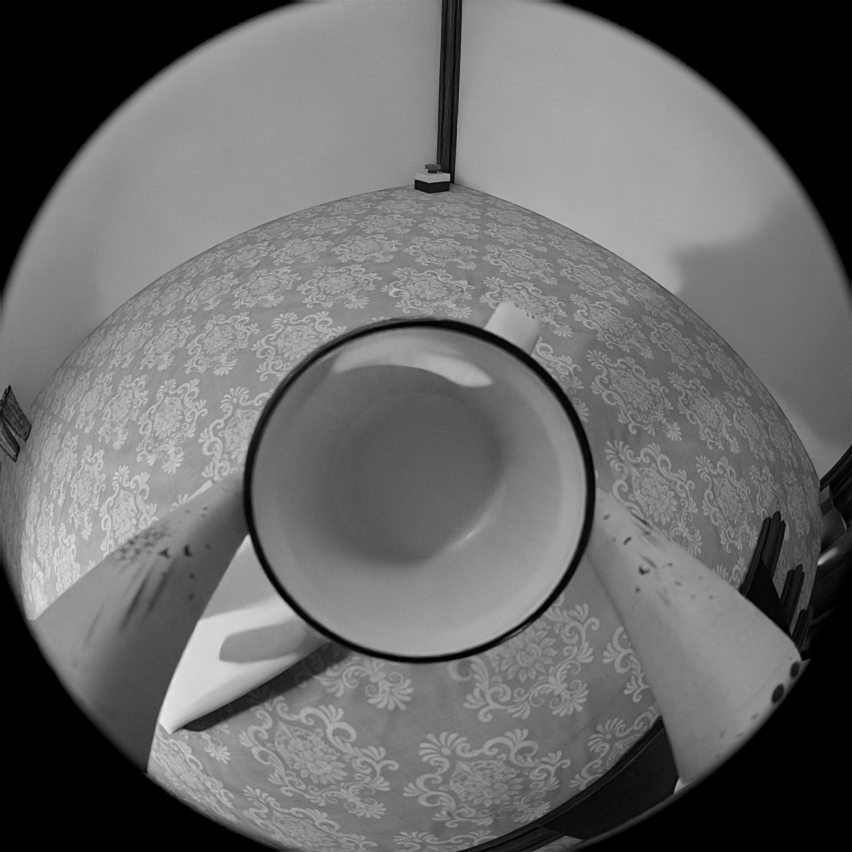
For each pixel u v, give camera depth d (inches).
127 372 12.13
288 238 19.79
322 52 9.75
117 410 10.61
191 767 2.50
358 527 5.54
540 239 19.89
